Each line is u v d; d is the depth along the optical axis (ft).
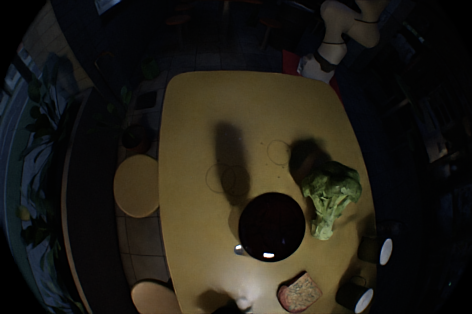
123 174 1.795
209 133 1.156
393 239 3.655
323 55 1.479
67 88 1.553
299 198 1.101
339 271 0.923
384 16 2.637
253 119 1.266
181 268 0.795
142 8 3.216
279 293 0.793
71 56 1.029
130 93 2.284
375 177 4.405
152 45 4.843
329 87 1.667
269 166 1.148
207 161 1.081
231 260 0.876
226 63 4.873
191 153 1.080
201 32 5.556
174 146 1.075
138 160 1.908
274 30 5.098
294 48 5.718
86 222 1.638
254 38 5.910
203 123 1.177
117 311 1.185
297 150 1.239
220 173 1.069
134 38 3.569
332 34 1.161
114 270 1.912
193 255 0.846
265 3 9.430
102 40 1.726
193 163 1.059
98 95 2.237
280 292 0.795
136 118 3.620
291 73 1.902
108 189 2.651
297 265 0.918
